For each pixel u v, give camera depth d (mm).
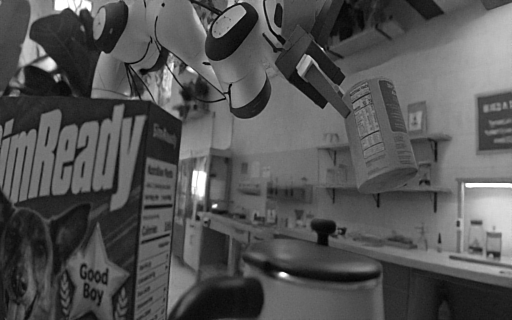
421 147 2351
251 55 532
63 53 1667
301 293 196
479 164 1956
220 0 6287
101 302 231
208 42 525
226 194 5046
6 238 253
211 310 185
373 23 2411
